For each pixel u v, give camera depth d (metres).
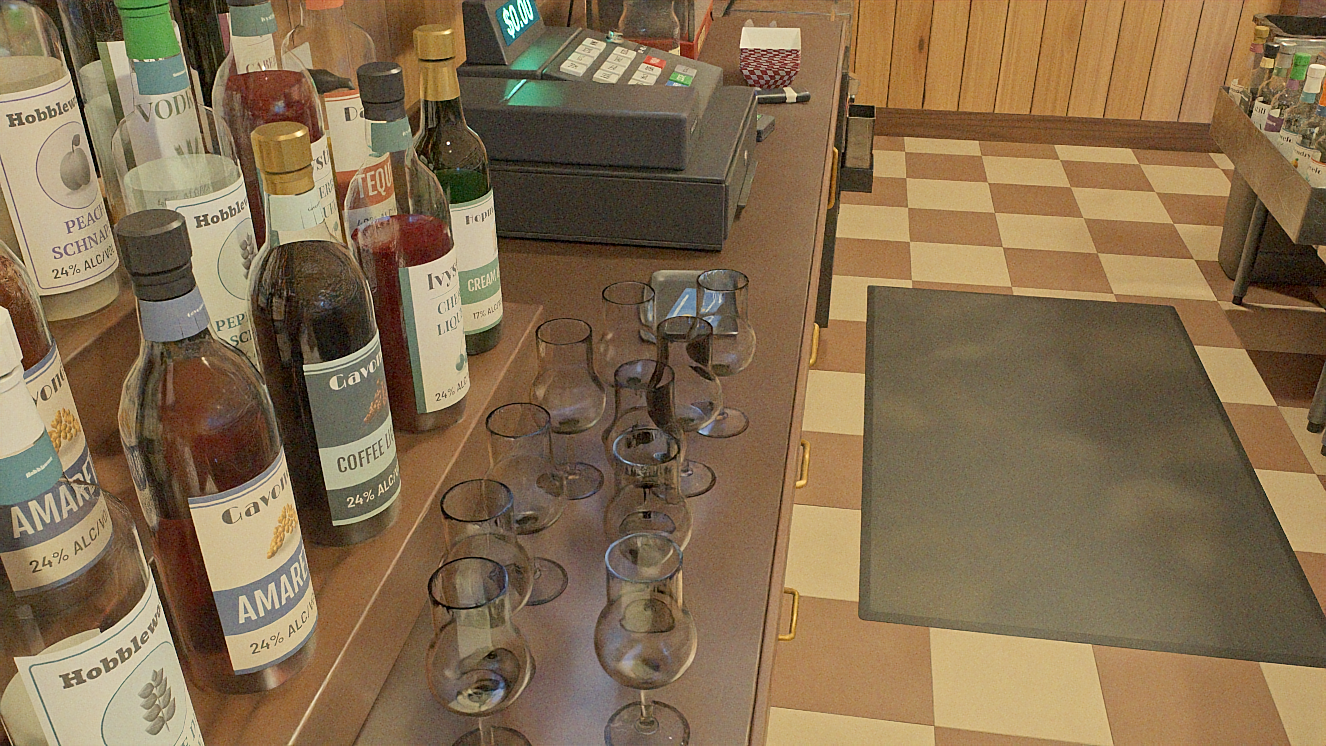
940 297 3.371
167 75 0.750
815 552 2.359
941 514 2.457
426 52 0.951
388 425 0.817
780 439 1.088
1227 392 2.901
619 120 1.404
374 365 0.783
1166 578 2.268
